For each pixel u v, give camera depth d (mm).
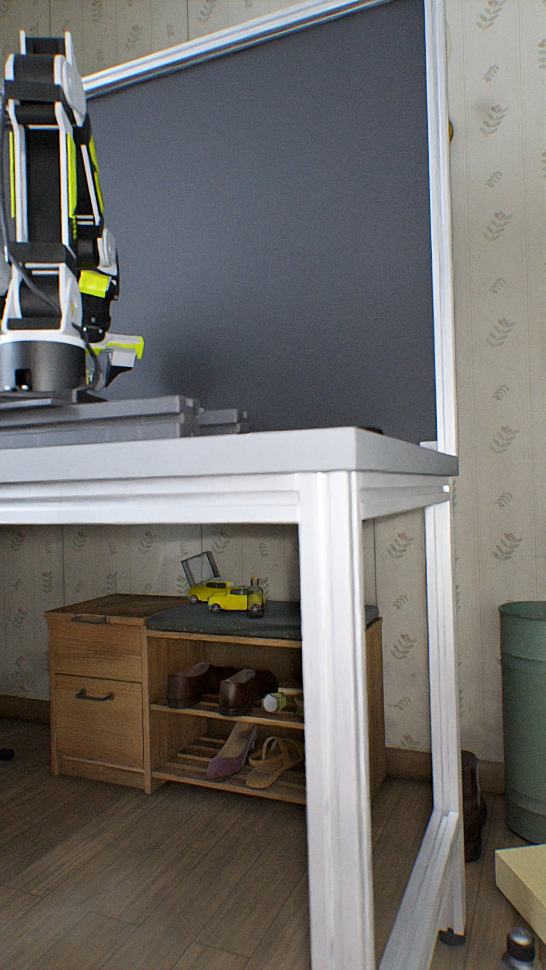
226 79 1280
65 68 742
